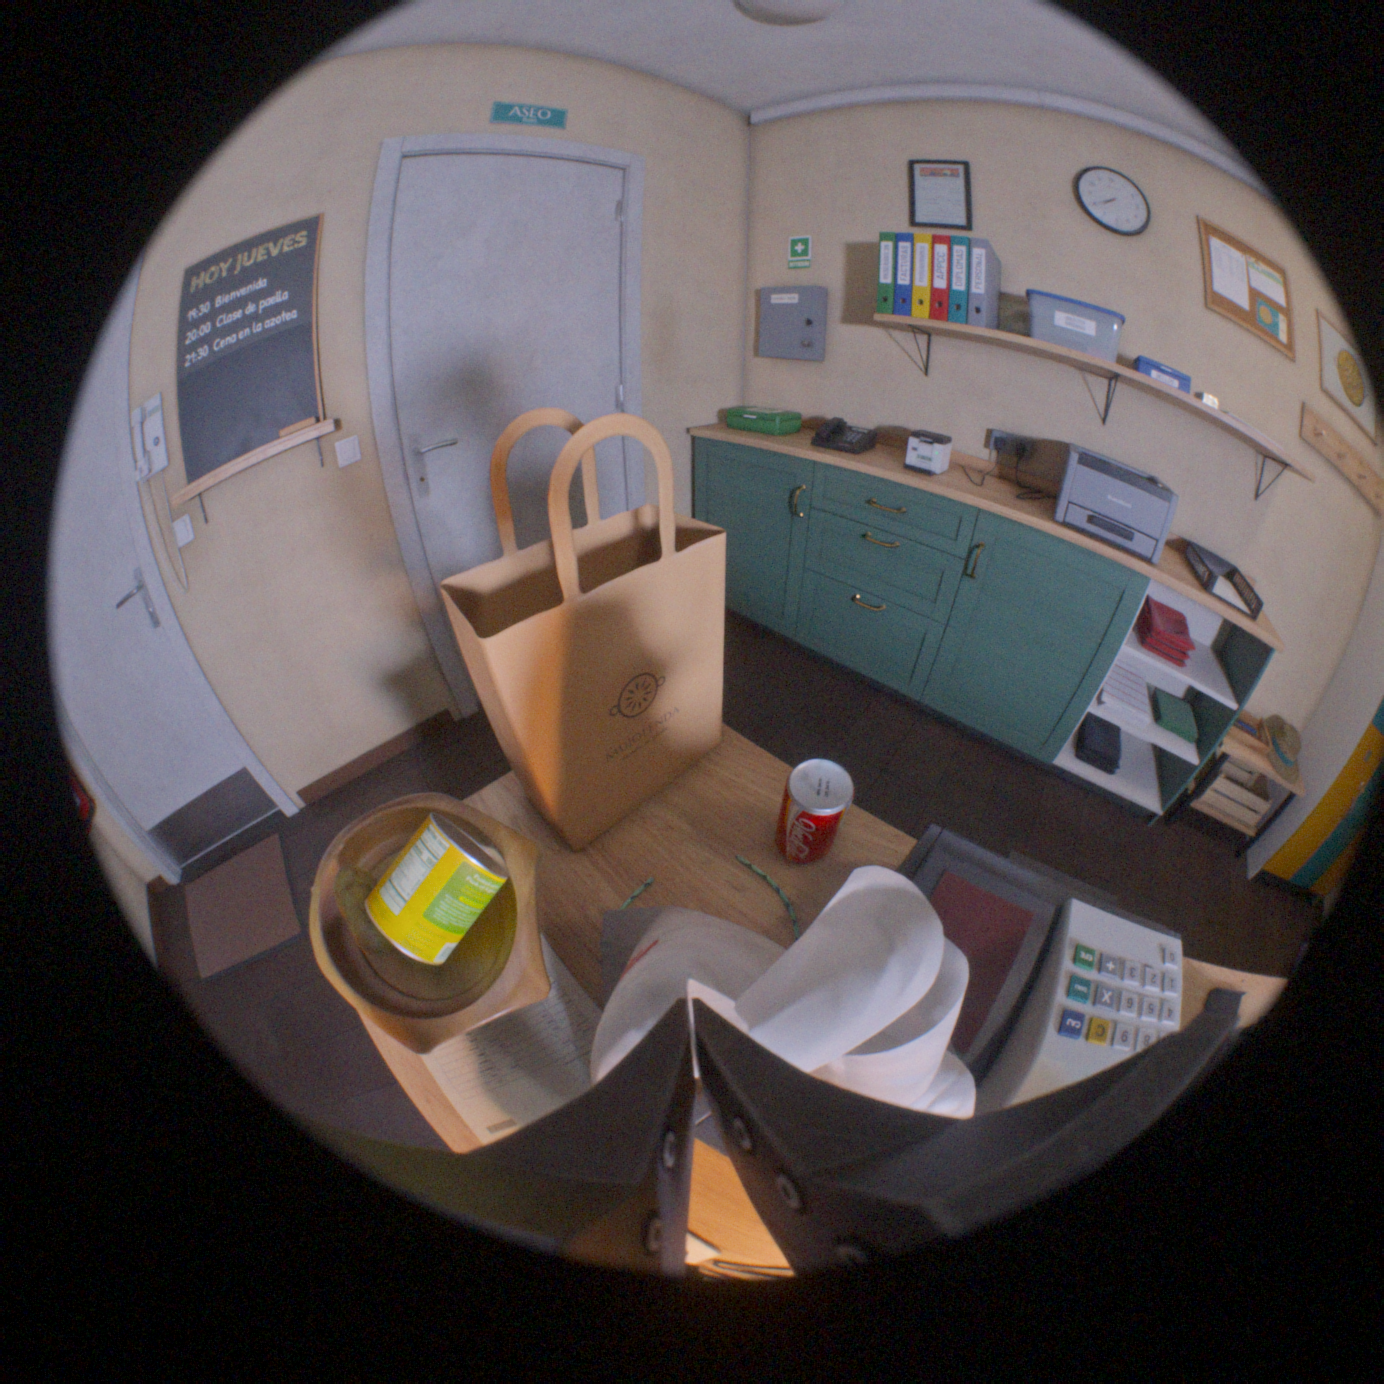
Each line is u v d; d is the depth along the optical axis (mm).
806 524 1645
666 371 1696
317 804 1020
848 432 1576
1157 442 930
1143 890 767
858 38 491
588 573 461
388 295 782
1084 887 278
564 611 314
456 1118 116
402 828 303
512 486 1410
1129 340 853
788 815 391
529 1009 256
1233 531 778
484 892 233
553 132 804
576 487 1620
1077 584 1035
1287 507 536
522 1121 141
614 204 1155
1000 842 1102
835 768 408
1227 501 769
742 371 2029
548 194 967
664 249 1400
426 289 873
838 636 1755
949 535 1287
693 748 531
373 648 1162
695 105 1047
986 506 1142
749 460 1705
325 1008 410
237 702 744
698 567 414
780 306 1653
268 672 843
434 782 1249
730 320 1825
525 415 338
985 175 867
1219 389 647
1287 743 516
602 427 280
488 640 270
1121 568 910
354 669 1117
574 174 978
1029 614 1180
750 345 1931
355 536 1012
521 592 404
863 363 1617
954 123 780
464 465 1241
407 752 1336
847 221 1331
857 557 1558
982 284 954
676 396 1793
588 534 442
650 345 1581
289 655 904
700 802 498
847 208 1296
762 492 1736
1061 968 176
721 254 1605
